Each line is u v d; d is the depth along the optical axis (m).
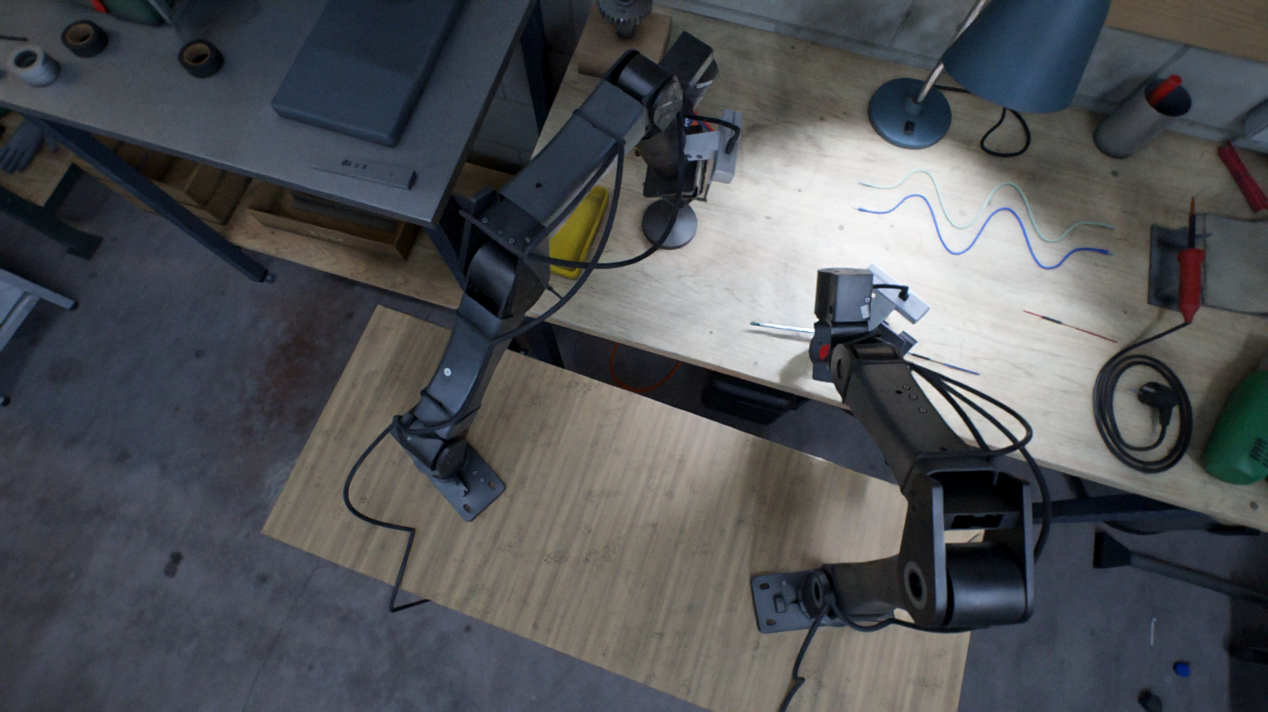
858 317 0.702
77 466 1.623
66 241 1.732
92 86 0.959
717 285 0.945
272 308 1.760
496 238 0.570
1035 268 0.958
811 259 0.959
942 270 0.956
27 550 1.560
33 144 1.664
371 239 1.539
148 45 0.983
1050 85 0.621
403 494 0.877
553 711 1.464
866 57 1.076
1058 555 1.579
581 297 0.937
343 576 1.549
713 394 1.523
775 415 1.519
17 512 1.588
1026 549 0.460
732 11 1.078
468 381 0.712
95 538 1.570
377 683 1.478
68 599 1.527
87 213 1.845
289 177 0.914
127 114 0.944
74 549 1.562
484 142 1.711
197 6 1.007
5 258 1.799
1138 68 0.956
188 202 1.633
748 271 0.952
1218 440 0.841
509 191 0.592
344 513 0.868
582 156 0.608
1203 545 1.590
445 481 0.866
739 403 1.516
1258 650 1.444
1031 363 0.912
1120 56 0.947
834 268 0.742
